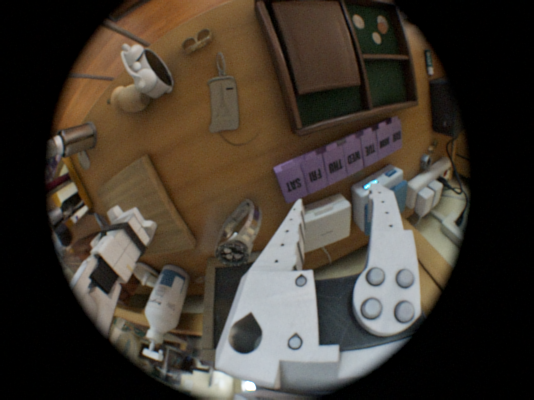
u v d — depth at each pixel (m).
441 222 0.214
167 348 0.178
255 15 0.132
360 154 0.181
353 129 0.191
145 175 0.186
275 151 0.201
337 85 0.147
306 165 0.184
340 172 0.190
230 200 0.226
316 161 0.183
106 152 0.184
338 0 0.104
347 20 0.114
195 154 0.197
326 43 0.127
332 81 0.145
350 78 0.143
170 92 0.164
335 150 0.178
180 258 0.276
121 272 0.116
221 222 0.241
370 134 0.170
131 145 0.185
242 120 0.184
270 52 0.147
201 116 0.179
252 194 0.223
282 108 0.180
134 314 0.253
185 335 0.208
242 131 0.189
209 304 0.198
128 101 0.131
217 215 0.235
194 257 0.274
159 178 0.208
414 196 0.211
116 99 0.129
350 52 0.130
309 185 0.195
